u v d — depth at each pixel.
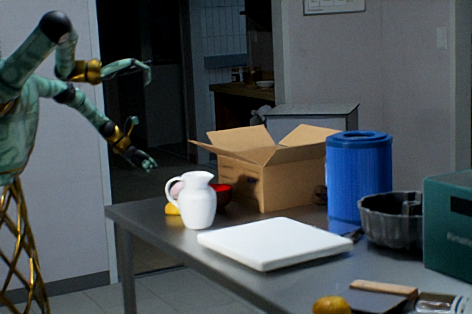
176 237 2.194
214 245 2.011
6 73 1.857
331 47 4.945
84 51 4.257
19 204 2.113
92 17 4.243
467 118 4.648
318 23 4.879
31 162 4.212
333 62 4.966
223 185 2.496
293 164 2.425
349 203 2.180
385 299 1.618
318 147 2.393
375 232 1.974
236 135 2.679
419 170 4.948
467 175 1.880
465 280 1.742
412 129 4.955
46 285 4.333
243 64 7.887
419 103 4.869
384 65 5.111
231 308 4.056
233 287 1.838
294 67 4.846
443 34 4.599
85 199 4.372
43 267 4.319
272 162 2.365
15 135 2.032
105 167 4.390
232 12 7.781
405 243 1.935
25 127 2.050
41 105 4.194
